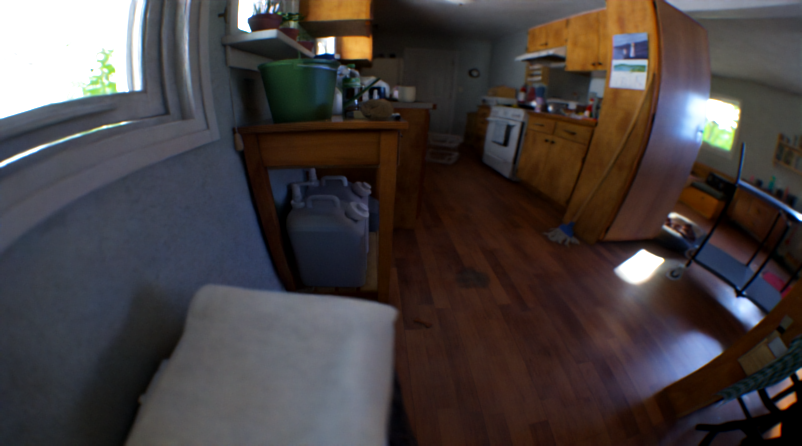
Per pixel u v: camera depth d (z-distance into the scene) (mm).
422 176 1458
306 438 165
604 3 1105
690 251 1275
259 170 694
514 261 1359
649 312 914
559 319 958
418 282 1216
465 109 4457
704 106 804
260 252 827
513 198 2205
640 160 1081
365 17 920
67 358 156
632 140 1085
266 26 498
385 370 225
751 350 215
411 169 1431
